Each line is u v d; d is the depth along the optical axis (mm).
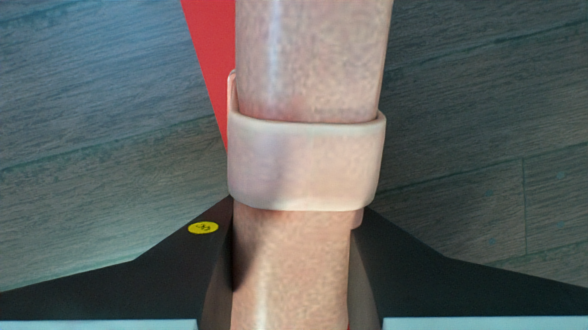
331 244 102
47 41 174
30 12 170
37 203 200
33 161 192
